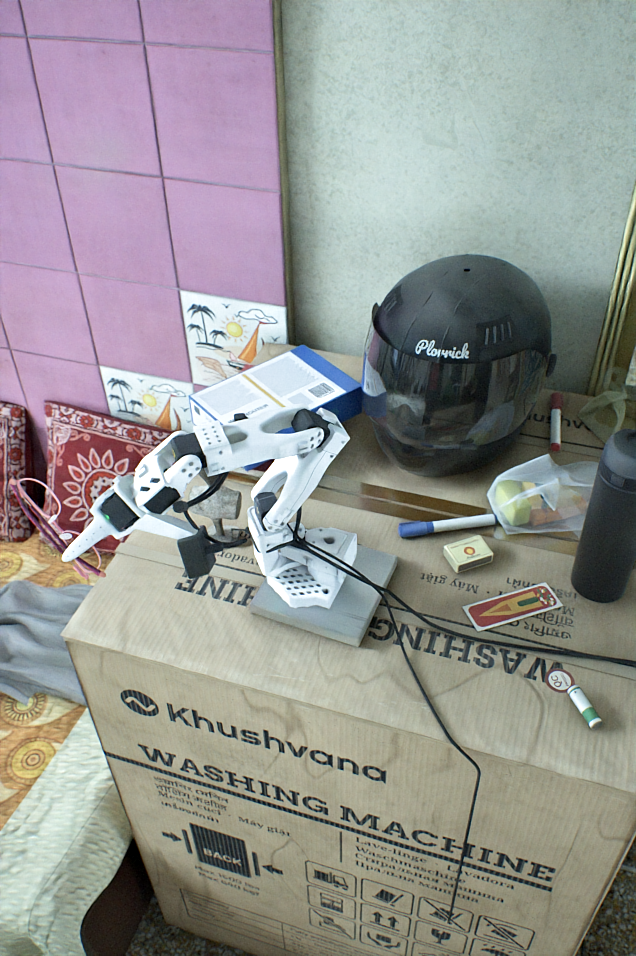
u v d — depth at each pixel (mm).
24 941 1327
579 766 873
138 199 1387
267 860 1241
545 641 992
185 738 1077
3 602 1611
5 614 1607
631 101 1095
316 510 1160
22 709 1520
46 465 1910
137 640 997
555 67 1098
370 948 1341
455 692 940
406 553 1099
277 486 977
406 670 962
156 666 991
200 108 1254
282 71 1202
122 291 1520
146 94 1266
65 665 1541
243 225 1357
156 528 854
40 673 1514
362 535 1124
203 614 1025
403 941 1280
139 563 1089
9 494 1810
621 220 1197
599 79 1091
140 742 1124
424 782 965
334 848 1147
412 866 1109
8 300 1620
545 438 1275
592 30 1057
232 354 1533
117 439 1704
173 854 1341
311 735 978
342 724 943
